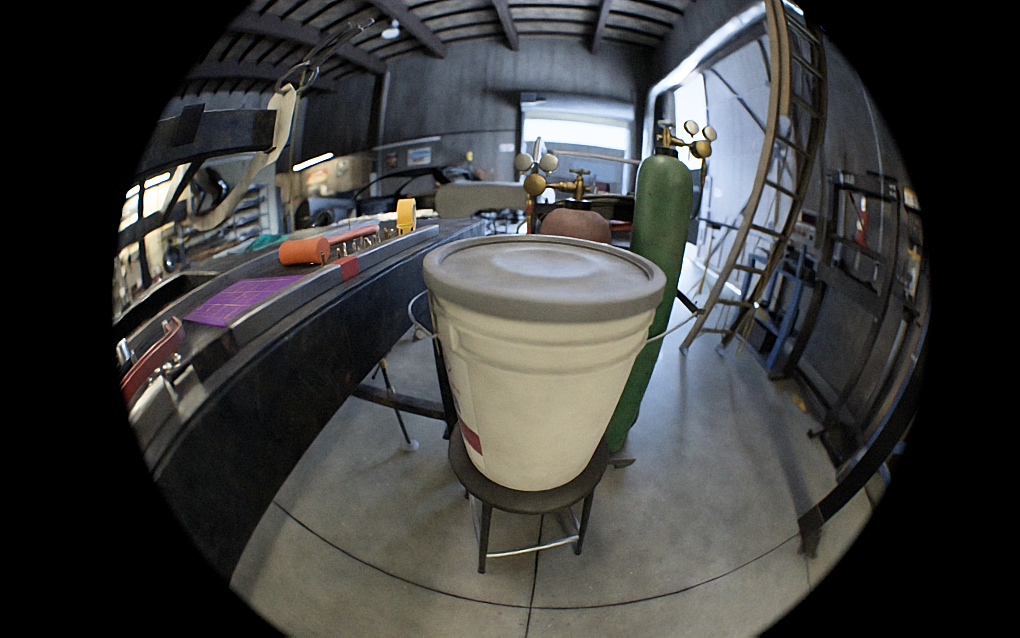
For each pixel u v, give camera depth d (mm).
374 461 963
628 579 505
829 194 816
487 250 420
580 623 354
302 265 390
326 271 271
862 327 809
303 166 7658
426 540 664
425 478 939
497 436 329
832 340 1237
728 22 1101
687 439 1124
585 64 5585
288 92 288
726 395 1395
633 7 2814
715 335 2161
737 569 355
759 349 1805
